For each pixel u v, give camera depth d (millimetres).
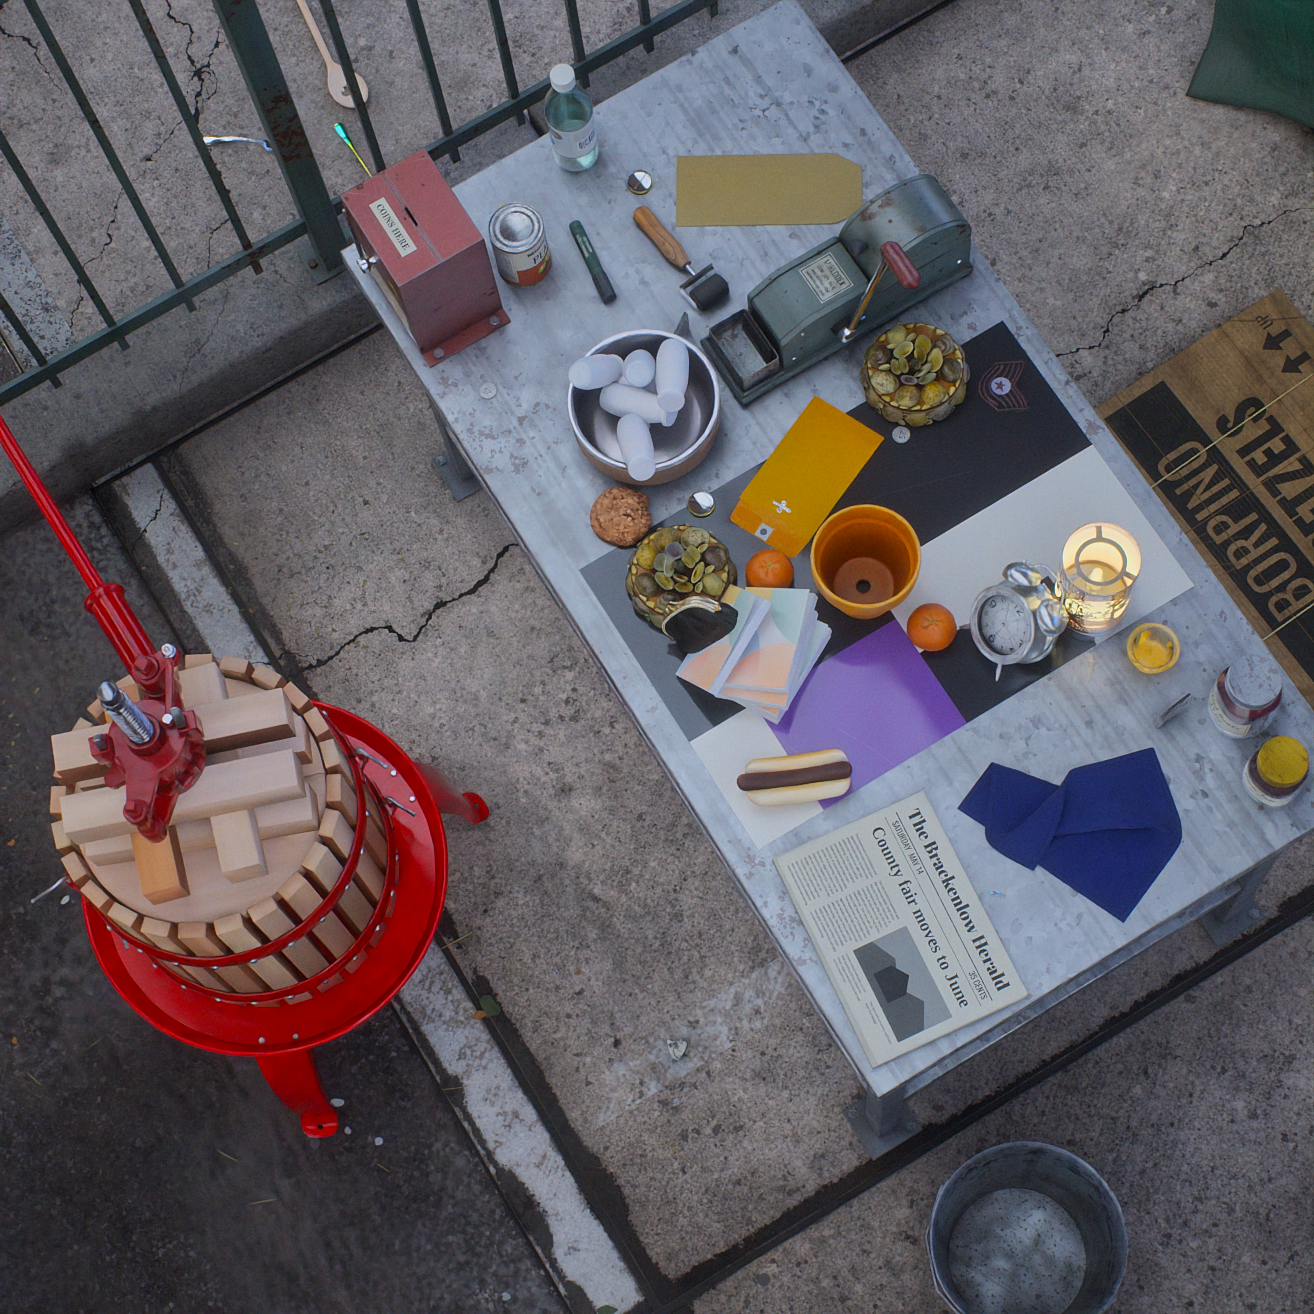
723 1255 4122
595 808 4349
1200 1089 4151
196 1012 3960
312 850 3512
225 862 3414
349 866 3626
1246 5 4503
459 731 4403
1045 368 3689
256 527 4535
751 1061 4209
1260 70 4583
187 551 4530
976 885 3477
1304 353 4471
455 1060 4239
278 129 4070
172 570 4521
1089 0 4737
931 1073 3941
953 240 3627
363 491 4542
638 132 3838
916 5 4729
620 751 4376
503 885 4320
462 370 3743
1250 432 4435
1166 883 3462
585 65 4441
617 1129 4191
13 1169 4231
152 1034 4282
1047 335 4549
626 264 3777
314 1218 4178
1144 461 4431
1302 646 4319
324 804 3554
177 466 4578
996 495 3636
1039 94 4687
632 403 3613
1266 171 4615
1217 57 4628
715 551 3579
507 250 3669
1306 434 4427
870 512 3517
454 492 4524
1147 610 3574
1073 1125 4147
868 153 3805
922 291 3713
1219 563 4370
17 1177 4226
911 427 3674
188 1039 3902
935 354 3650
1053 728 3534
